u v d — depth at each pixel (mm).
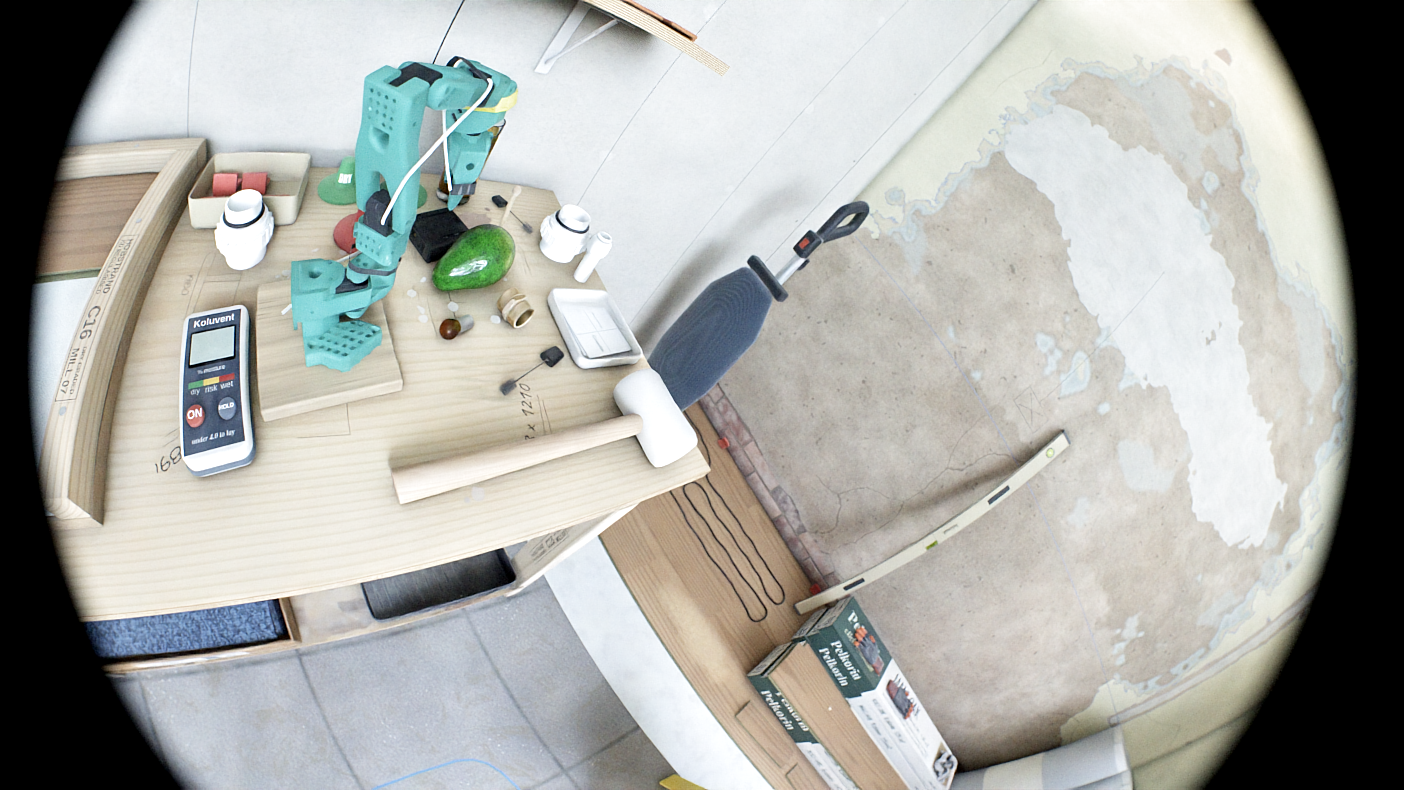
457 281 416
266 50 190
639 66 597
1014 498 1039
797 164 1061
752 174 1013
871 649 1180
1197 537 479
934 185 1170
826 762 884
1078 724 629
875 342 1381
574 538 601
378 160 211
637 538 1272
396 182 227
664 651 1044
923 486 1273
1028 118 875
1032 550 970
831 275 1471
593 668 892
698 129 799
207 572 104
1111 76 588
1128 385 750
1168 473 614
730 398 1806
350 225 365
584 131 667
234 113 211
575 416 448
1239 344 402
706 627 1174
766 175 1043
